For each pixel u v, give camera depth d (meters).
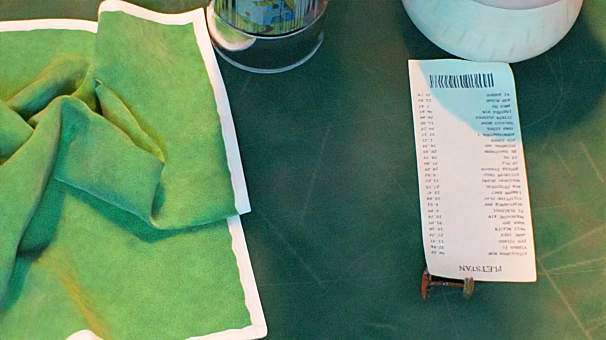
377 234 0.839
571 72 0.900
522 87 0.892
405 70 0.894
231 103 0.877
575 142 0.875
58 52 0.885
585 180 0.863
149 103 0.860
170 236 0.829
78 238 0.826
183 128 0.860
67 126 0.833
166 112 0.861
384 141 0.869
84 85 0.860
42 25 0.894
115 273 0.817
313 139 0.868
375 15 0.913
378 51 0.900
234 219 0.837
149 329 0.801
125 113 0.839
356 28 0.907
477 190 0.856
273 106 0.877
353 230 0.840
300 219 0.842
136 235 0.829
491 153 0.868
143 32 0.875
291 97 0.881
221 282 0.818
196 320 0.806
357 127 0.873
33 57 0.882
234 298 0.813
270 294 0.818
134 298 0.810
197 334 0.802
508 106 0.884
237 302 0.812
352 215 0.844
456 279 0.828
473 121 0.878
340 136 0.869
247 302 0.812
